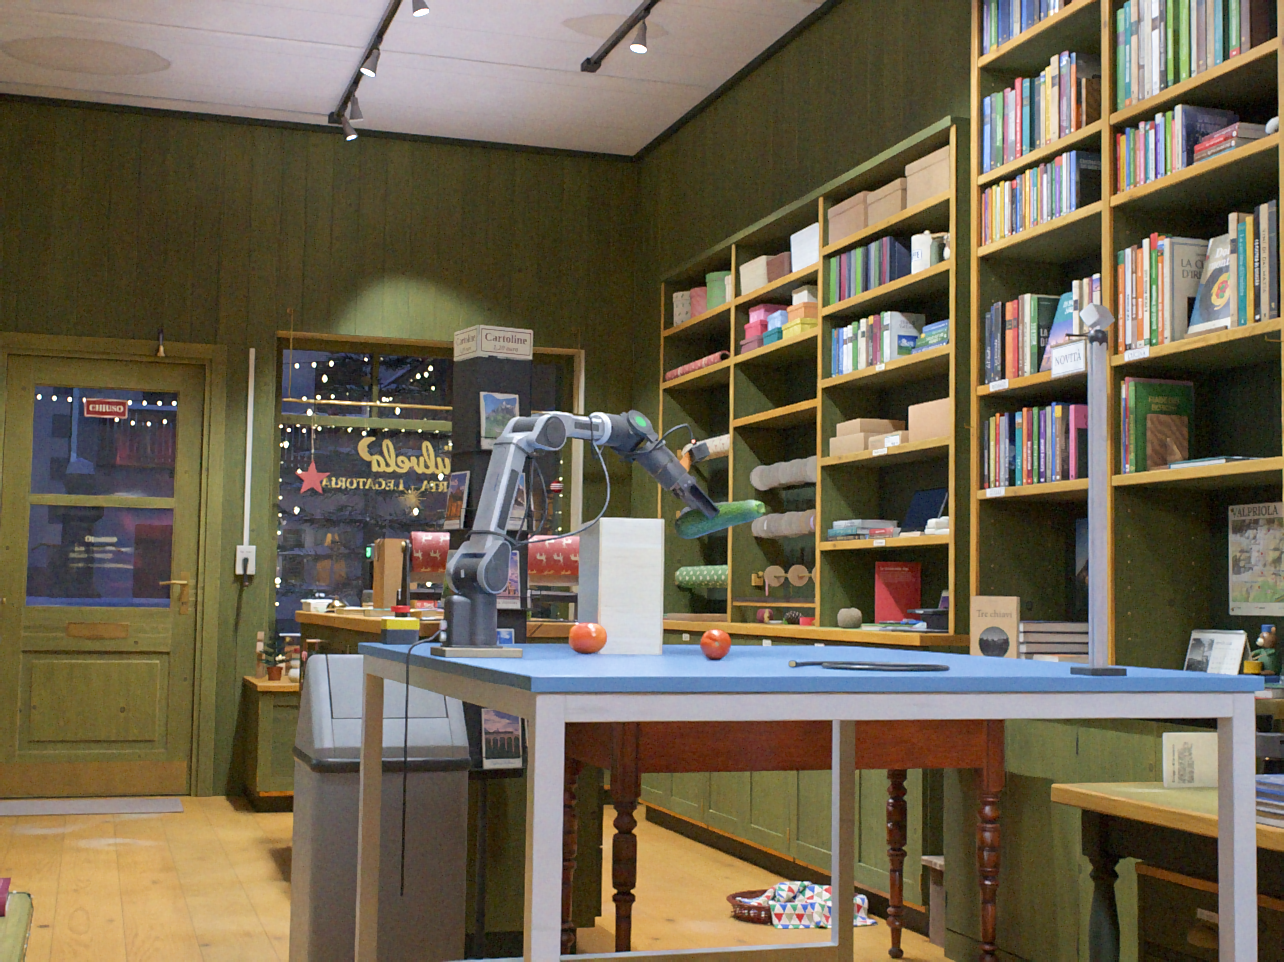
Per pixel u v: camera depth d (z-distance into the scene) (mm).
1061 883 4209
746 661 2849
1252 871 2538
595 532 3187
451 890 3792
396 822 3764
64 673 8103
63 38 7312
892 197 5620
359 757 3748
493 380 4337
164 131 8375
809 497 6708
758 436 6936
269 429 8437
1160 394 4207
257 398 8429
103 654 8170
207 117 8409
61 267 8184
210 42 7333
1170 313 4056
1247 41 3807
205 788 8217
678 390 7811
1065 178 4507
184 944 4767
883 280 5671
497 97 8071
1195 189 4084
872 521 5842
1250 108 4129
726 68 7574
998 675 2448
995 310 4845
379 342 8826
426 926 3770
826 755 4146
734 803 6469
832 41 6699
